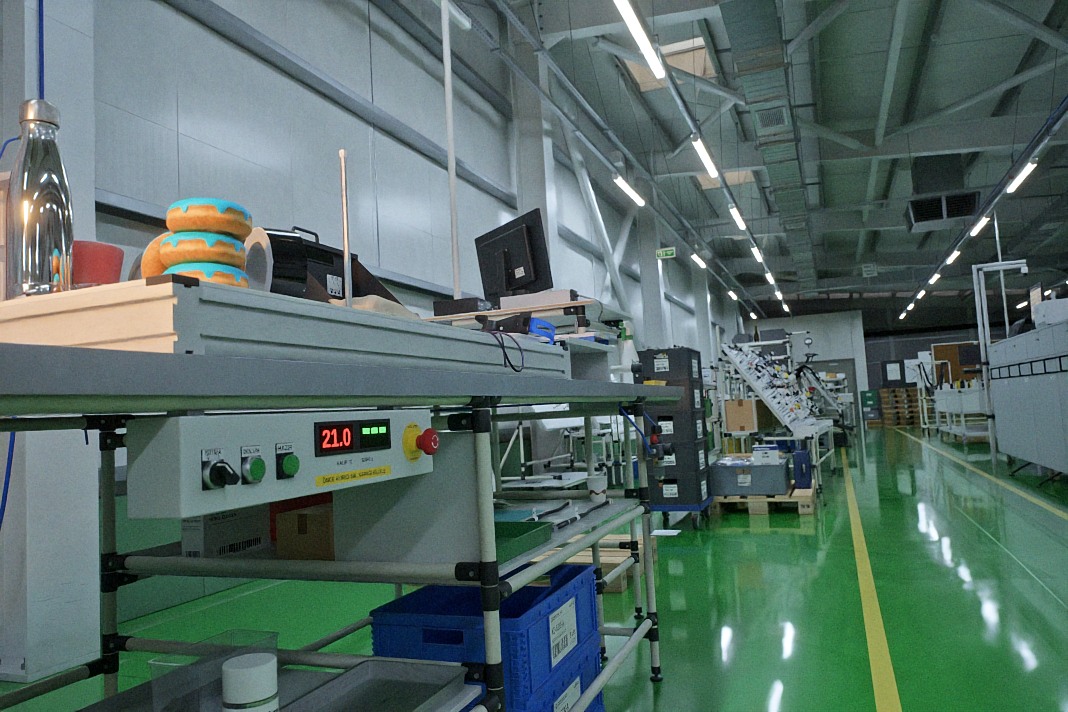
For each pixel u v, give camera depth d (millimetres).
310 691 1276
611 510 2252
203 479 763
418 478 1466
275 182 5085
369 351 1064
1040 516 5120
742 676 2450
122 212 3939
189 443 752
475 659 1729
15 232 888
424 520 1456
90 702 2550
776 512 5981
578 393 1879
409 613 1798
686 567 4142
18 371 589
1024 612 2970
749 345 9784
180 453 743
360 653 2924
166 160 4243
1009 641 2642
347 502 1524
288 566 1534
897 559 4045
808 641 2765
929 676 2359
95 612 3059
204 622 3536
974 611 3021
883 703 2172
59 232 908
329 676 1452
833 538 4747
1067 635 2670
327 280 1671
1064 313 6388
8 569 3067
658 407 5544
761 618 3091
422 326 1198
